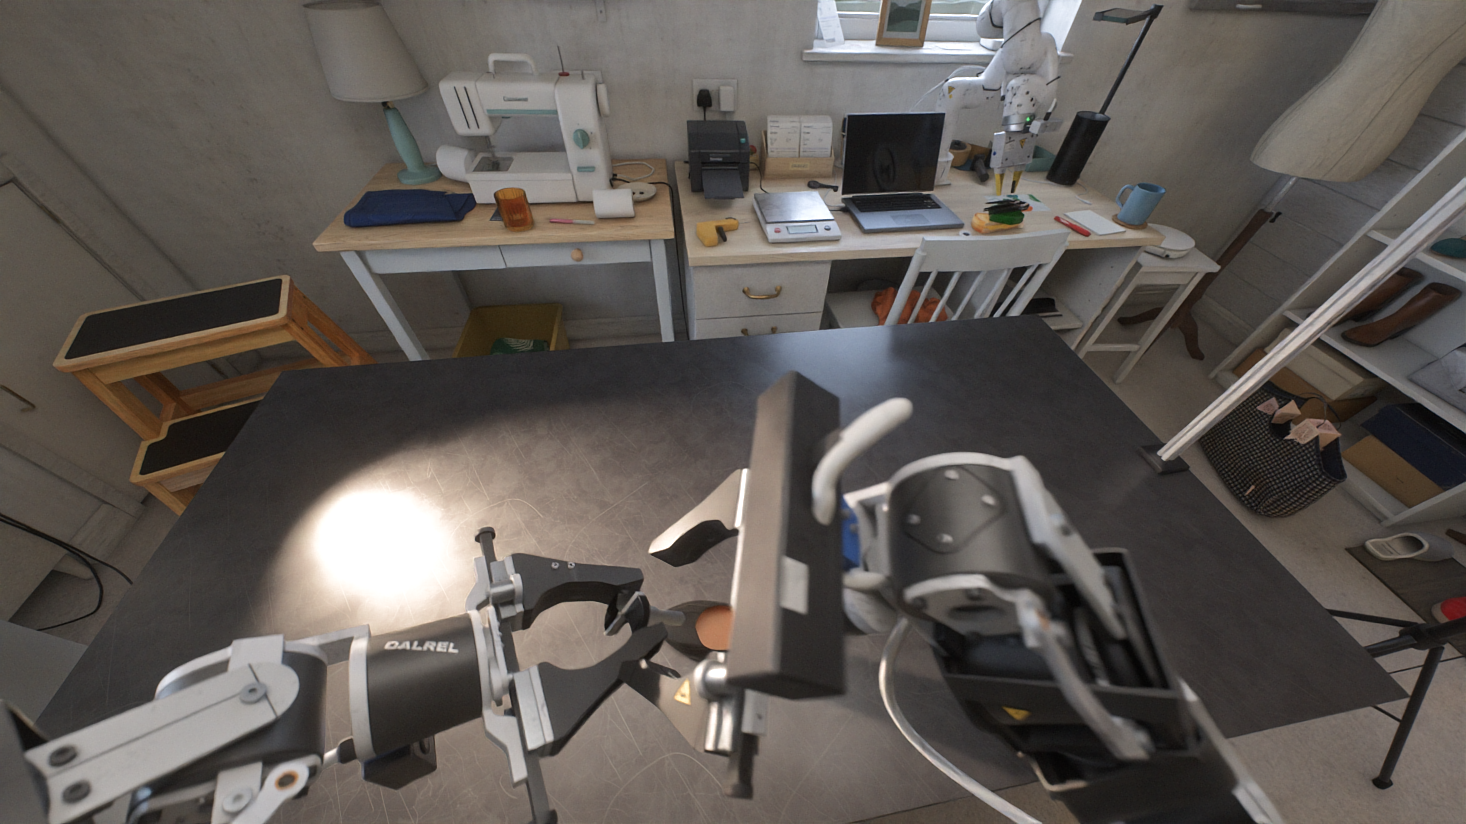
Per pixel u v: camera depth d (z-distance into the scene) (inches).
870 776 21.15
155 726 6.81
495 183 51.72
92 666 22.92
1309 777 45.39
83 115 53.40
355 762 20.81
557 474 31.38
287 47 51.77
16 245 50.64
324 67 47.28
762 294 54.06
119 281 59.81
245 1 48.75
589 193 53.63
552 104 47.69
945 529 6.65
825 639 5.73
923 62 60.79
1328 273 68.74
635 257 54.41
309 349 54.22
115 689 22.32
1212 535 30.10
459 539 28.03
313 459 31.46
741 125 57.34
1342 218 75.76
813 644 5.59
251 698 7.51
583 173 52.00
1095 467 33.45
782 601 5.60
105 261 58.20
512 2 51.78
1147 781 8.17
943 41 65.74
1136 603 7.76
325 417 33.93
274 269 68.95
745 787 7.64
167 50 50.55
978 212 58.07
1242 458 66.15
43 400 51.63
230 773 7.24
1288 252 82.74
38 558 48.89
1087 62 64.71
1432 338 66.70
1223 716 23.27
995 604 6.48
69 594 52.48
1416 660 53.05
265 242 66.07
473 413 34.70
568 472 31.52
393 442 32.65
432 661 9.10
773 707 22.81
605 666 10.74
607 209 50.93
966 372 39.78
